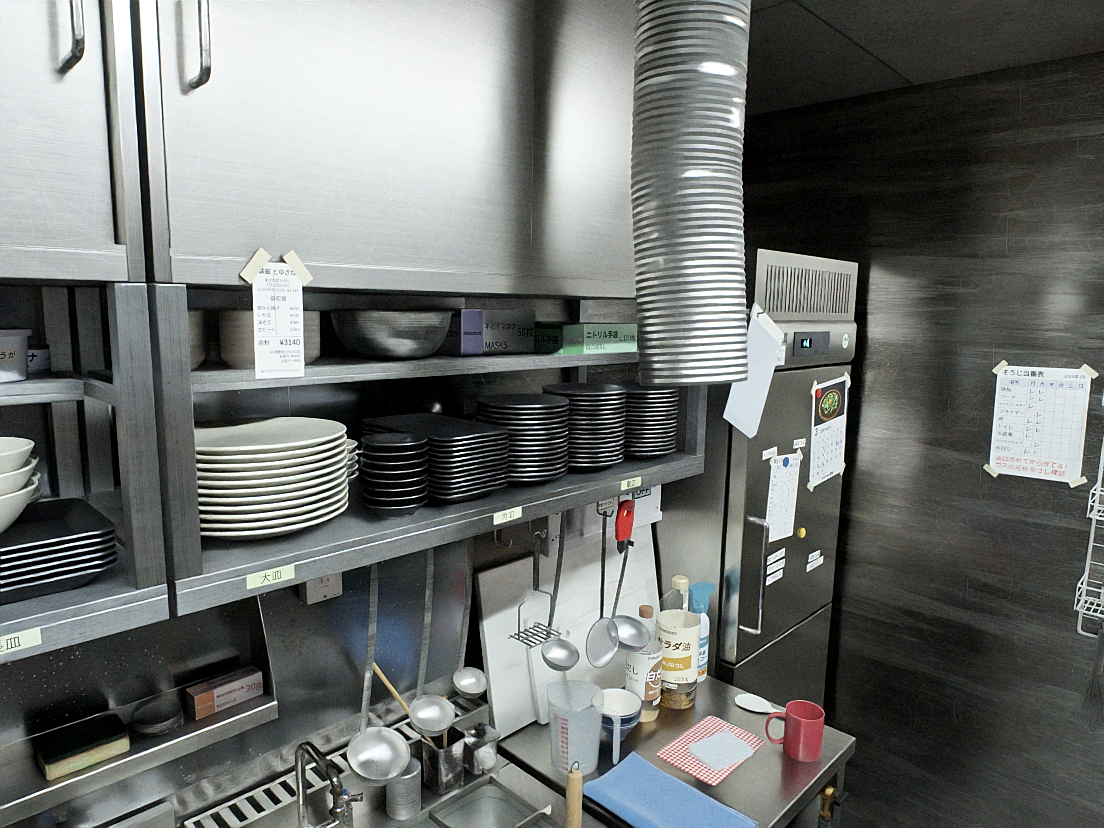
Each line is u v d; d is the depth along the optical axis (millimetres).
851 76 1972
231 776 1234
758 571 1906
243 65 768
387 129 901
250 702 1166
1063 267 1832
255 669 1193
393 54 894
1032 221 1870
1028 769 1996
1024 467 1935
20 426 960
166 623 1126
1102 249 1772
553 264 1170
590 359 1428
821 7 1527
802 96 2168
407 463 997
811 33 1673
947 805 2159
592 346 1447
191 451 771
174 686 1146
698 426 1484
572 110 1159
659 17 989
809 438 2034
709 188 1004
